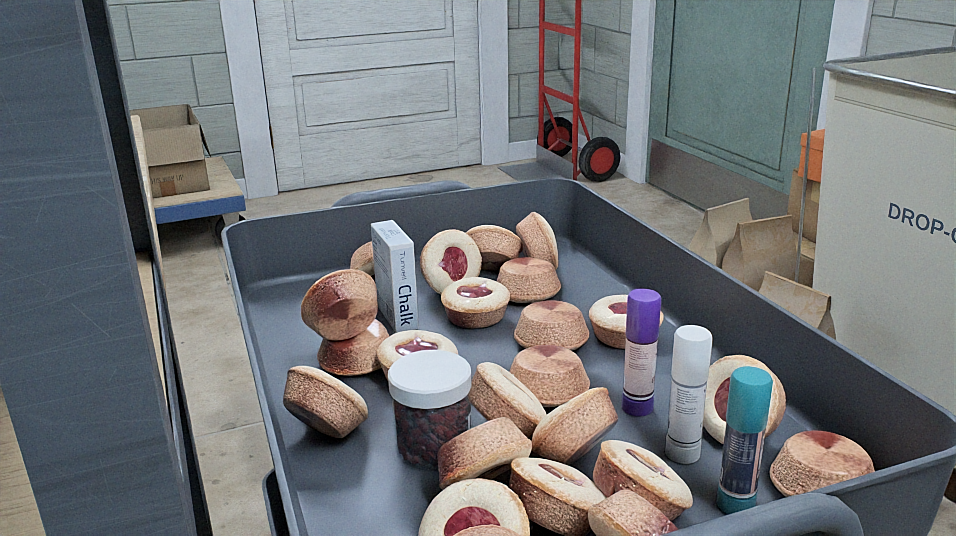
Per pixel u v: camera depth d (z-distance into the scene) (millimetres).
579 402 531
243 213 3346
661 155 3420
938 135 1501
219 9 3209
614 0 3543
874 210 1677
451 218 902
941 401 1624
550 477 476
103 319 225
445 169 3841
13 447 380
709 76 3048
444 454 514
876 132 1629
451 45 3625
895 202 1623
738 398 483
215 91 3315
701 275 710
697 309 721
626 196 3430
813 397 596
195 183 2925
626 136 3607
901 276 1649
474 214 910
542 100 3774
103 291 222
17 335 218
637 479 476
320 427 591
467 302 739
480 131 3838
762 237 1999
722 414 579
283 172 3545
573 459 554
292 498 538
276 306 803
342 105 3540
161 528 255
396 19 3493
